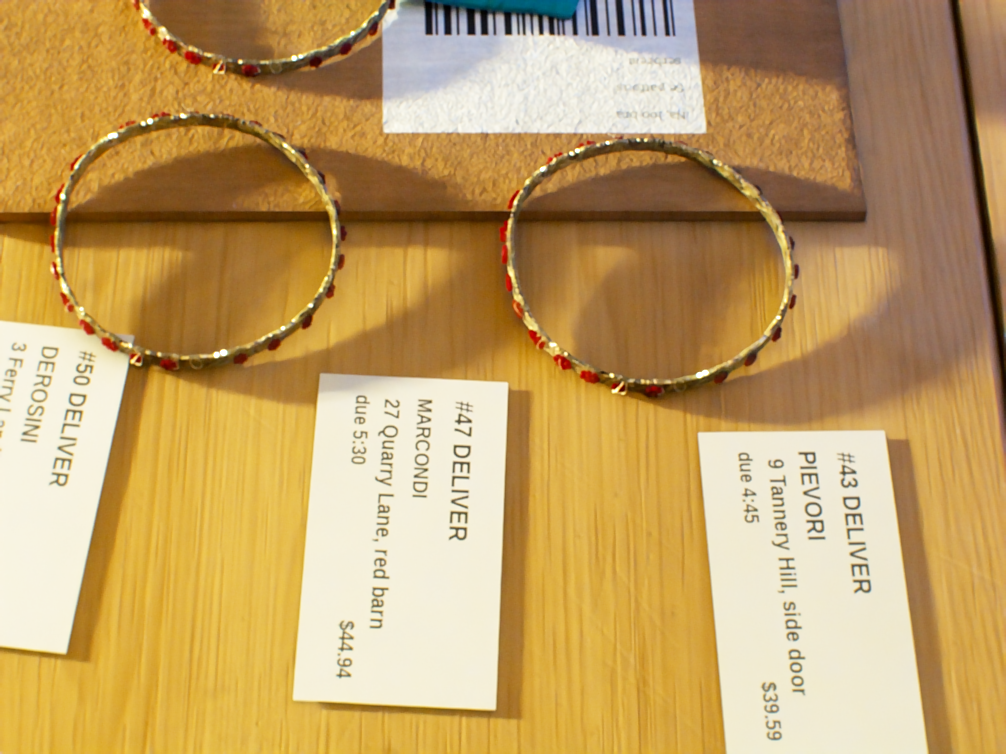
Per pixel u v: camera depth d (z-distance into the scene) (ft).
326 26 2.074
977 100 2.081
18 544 1.811
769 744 1.753
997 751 1.760
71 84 2.030
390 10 2.087
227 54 2.054
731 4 2.108
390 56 2.060
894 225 2.007
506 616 1.801
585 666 1.783
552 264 1.970
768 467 1.876
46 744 1.730
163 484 1.847
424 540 1.829
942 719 1.772
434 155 2.006
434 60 2.060
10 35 2.055
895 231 2.003
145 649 1.774
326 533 1.828
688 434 1.891
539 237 1.984
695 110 2.044
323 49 2.042
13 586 1.793
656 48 2.077
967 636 1.809
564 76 2.057
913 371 1.931
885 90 2.082
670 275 1.970
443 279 1.958
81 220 1.970
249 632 1.785
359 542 1.826
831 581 1.826
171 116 1.990
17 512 1.826
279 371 1.905
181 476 1.852
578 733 1.754
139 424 1.874
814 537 1.845
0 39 2.053
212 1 2.084
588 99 2.045
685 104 2.046
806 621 1.807
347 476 1.855
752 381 1.920
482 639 1.788
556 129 2.026
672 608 1.811
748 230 1.997
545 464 1.872
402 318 1.937
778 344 1.939
